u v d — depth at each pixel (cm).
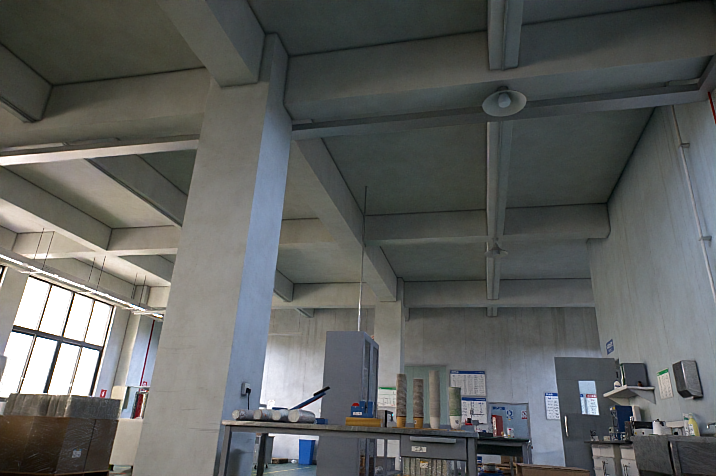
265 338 452.0
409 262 1154.2
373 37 510.2
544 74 459.7
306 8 480.1
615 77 458.5
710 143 460.8
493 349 1357.9
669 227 564.6
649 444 472.3
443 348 1389.1
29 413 712.6
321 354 1462.7
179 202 856.4
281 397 1442.2
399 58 505.7
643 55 443.7
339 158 735.3
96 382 1305.7
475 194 821.0
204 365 390.7
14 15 510.3
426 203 861.2
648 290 643.4
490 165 636.1
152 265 1166.7
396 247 1067.4
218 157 466.3
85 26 518.1
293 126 543.6
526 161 718.1
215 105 491.8
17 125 598.8
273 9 483.4
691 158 501.2
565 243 999.4
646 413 677.1
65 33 529.1
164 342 406.4
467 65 483.2
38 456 683.3
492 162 629.0
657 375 624.7
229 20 438.1
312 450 1346.6
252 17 484.9
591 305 1185.7
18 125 598.4
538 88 476.8
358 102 509.4
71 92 599.5
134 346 1391.6
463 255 1092.8
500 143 585.9
